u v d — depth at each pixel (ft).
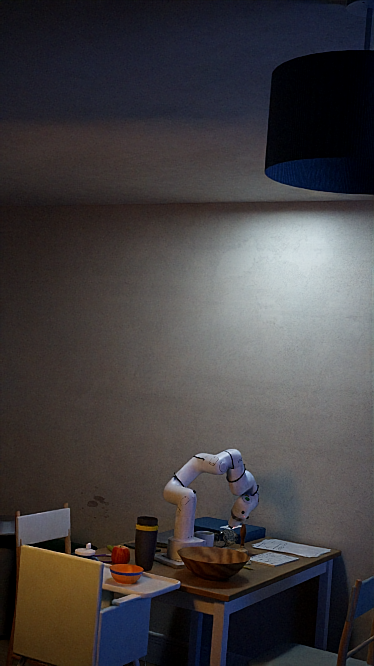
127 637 10.283
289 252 14.756
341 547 14.055
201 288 15.536
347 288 14.231
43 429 17.067
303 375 14.520
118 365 16.301
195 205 15.683
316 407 14.382
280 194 14.214
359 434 14.008
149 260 16.092
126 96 9.260
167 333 15.826
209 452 15.290
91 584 9.869
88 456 16.521
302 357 14.546
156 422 15.840
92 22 7.186
